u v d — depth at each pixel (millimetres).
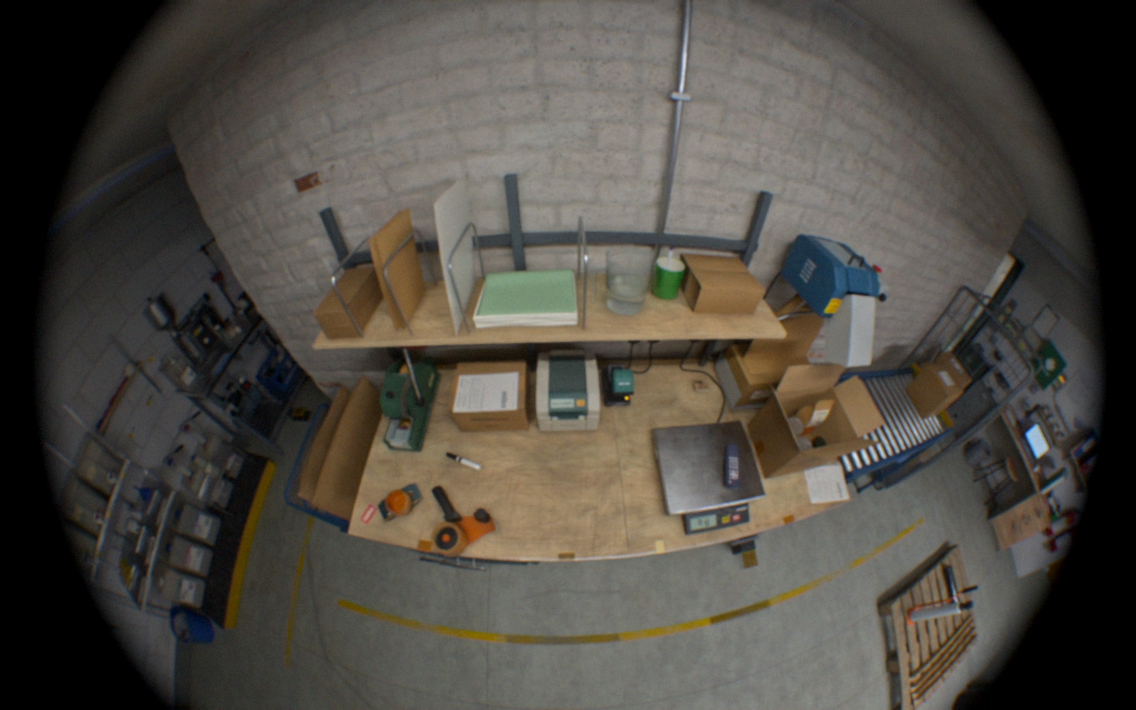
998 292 1035
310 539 1331
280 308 934
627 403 1080
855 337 599
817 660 790
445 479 894
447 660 989
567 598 1281
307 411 2018
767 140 584
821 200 684
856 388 777
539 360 1037
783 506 786
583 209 768
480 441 996
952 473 1309
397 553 1385
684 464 867
